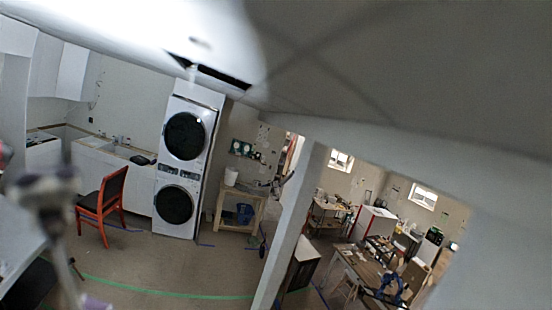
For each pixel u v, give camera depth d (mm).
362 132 734
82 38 726
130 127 2078
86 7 262
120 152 2035
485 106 177
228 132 2844
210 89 2030
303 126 1294
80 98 1388
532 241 139
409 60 210
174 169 1849
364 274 1713
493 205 236
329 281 2389
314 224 3612
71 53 1076
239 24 307
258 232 3080
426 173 432
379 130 646
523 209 166
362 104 517
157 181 1780
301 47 327
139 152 2195
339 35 235
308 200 1282
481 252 252
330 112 854
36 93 701
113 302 822
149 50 758
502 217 209
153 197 1793
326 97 621
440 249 3127
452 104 239
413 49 184
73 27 464
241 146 2939
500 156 239
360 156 716
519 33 59
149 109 2176
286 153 5614
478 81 149
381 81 318
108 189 1254
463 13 93
